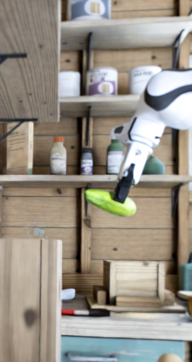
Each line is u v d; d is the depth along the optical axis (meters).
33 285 0.455
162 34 1.667
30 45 0.847
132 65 1.832
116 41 1.731
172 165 1.803
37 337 0.453
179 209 1.749
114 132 1.311
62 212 1.846
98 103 1.623
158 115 1.236
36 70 0.968
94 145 1.839
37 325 0.453
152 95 1.134
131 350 1.166
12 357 0.456
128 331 1.157
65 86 1.690
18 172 1.683
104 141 1.835
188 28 1.618
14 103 1.200
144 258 1.802
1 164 1.841
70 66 1.861
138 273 1.365
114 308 1.338
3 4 0.703
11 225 1.869
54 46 0.849
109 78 1.650
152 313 1.299
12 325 0.457
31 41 0.830
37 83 1.047
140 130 1.236
